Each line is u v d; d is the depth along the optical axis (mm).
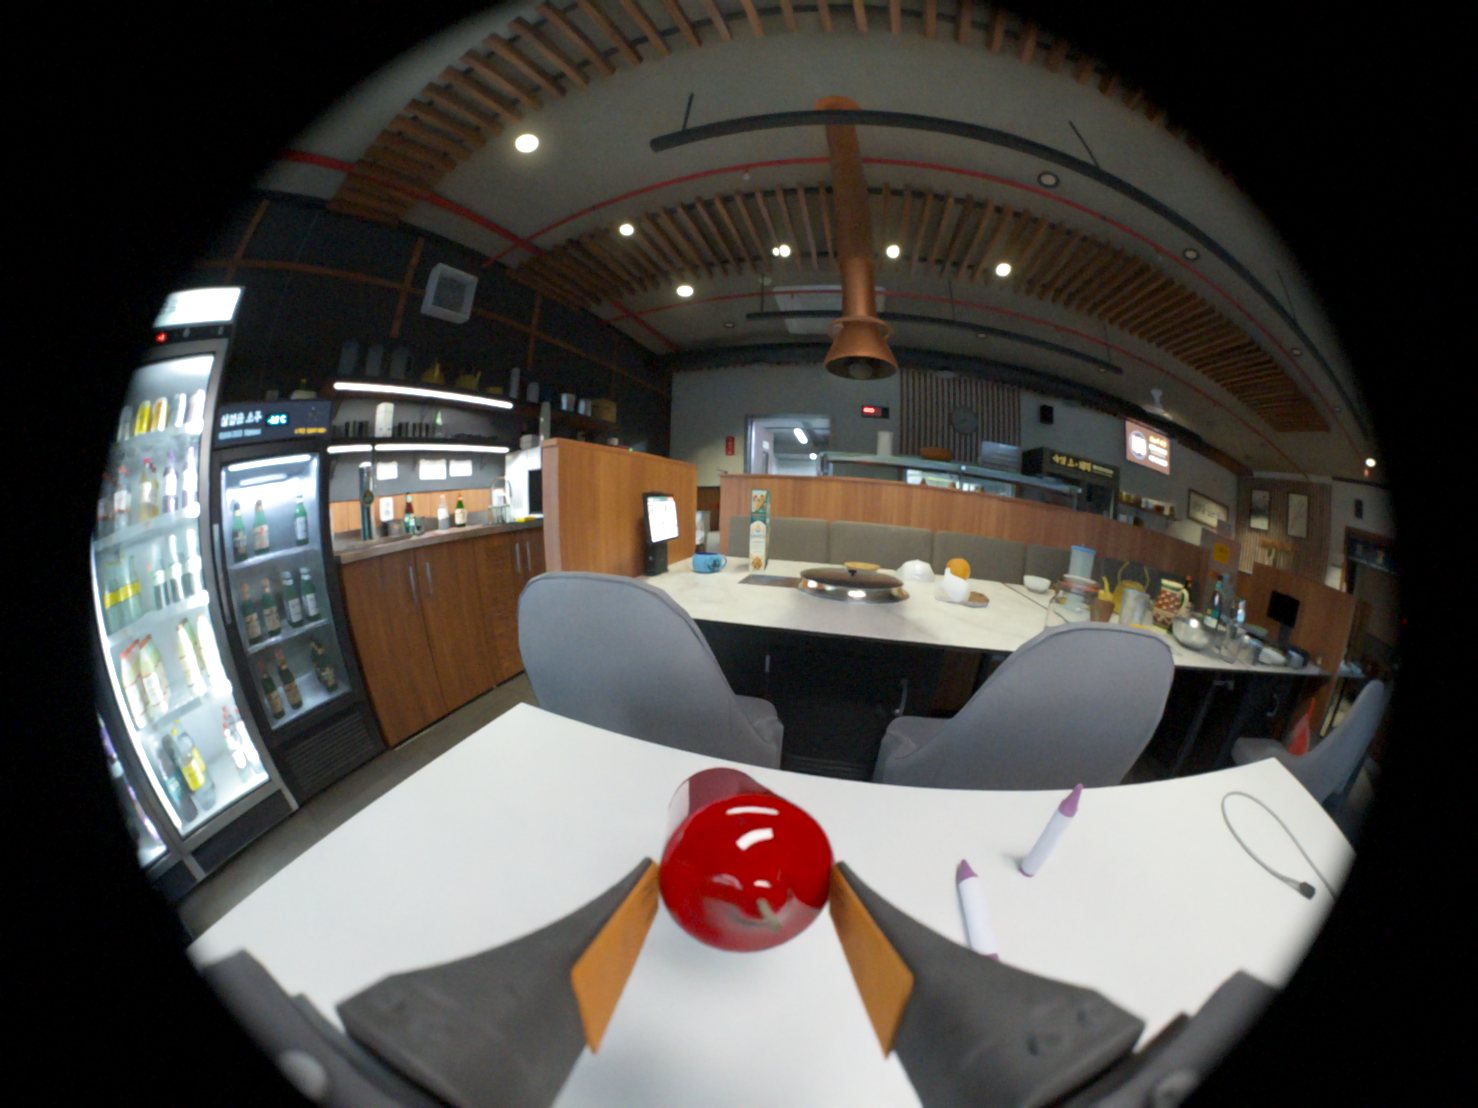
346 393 917
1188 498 2760
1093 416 3095
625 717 532
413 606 1251
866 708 979
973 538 1820
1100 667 312
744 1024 121
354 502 1188
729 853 86
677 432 4657
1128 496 3091
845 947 65
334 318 663
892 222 1337
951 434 3801
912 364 3119
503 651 1850
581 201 1131
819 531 2034
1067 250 907
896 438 4003
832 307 2551
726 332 3313
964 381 3529
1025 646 349
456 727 1403
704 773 170
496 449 1936
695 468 1605
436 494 1731
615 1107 59
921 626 804
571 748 364
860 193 700
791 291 2317
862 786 328
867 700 972
